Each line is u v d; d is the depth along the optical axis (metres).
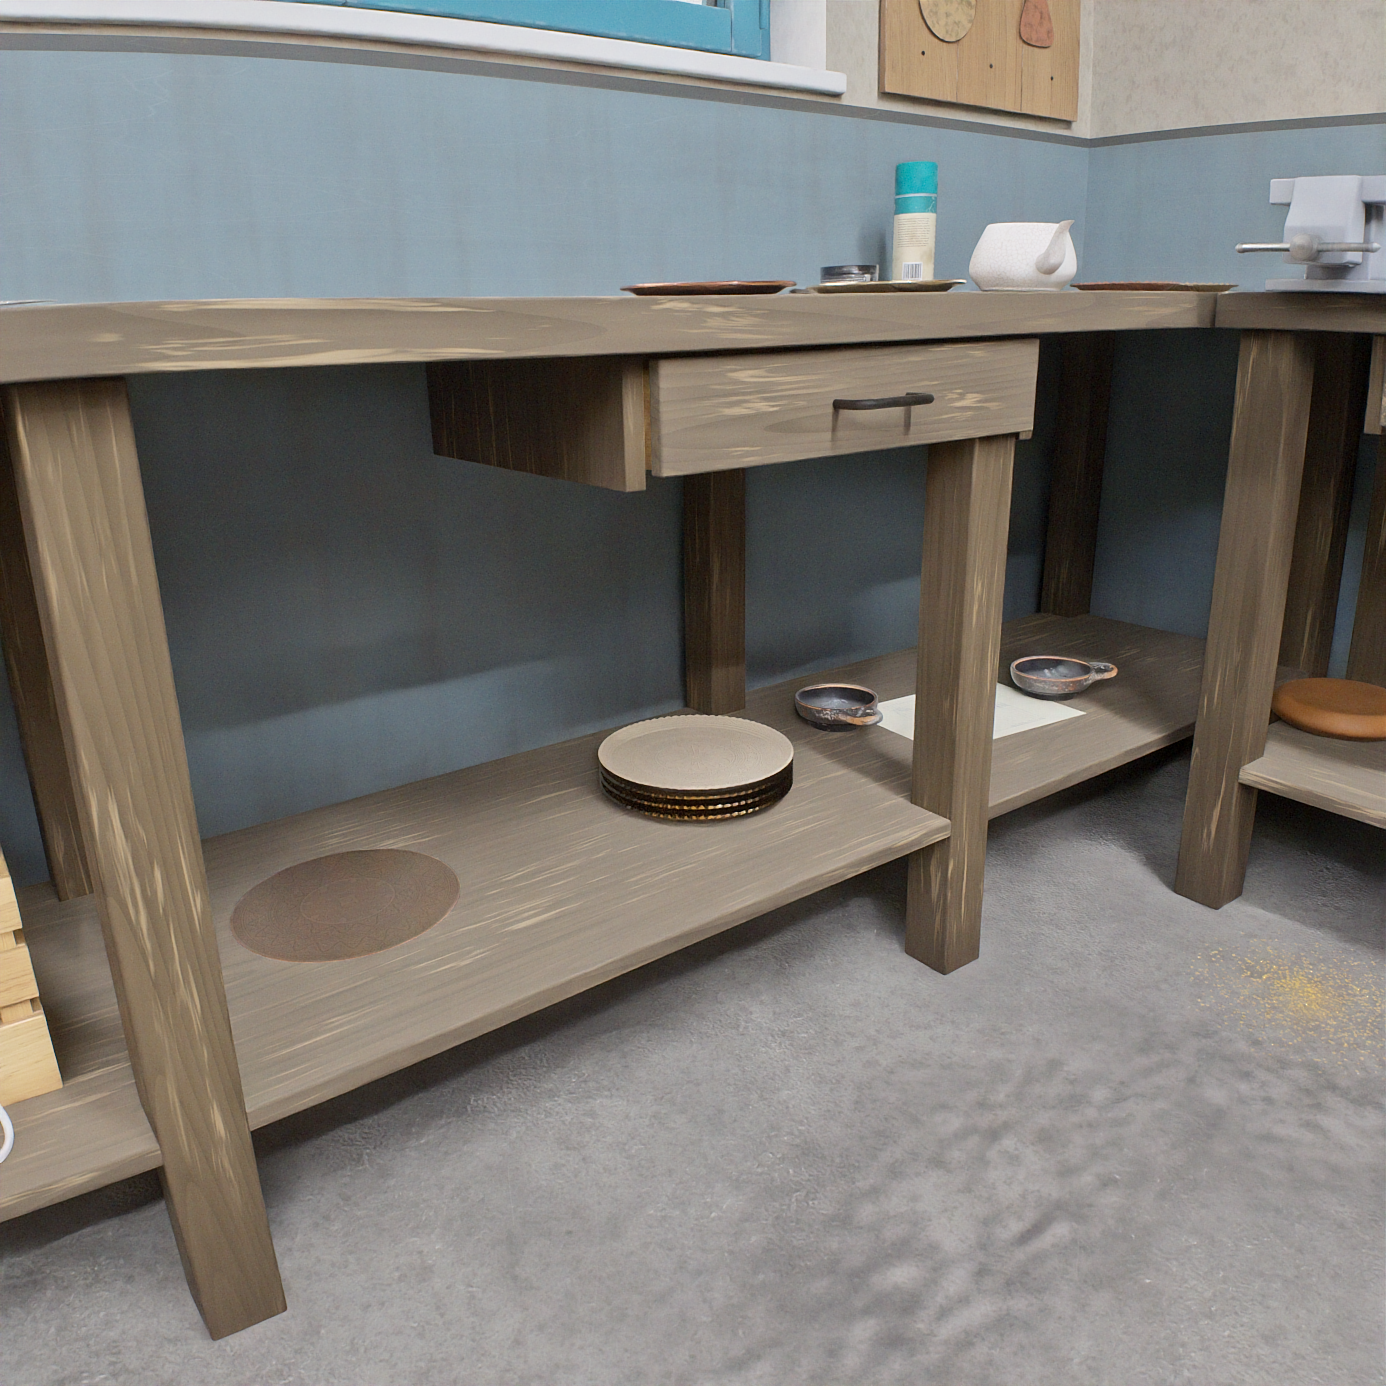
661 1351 0.902
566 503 1.594
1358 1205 1.002
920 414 1.125
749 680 1.891
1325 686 1.672
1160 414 2.092
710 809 1.345
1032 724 1.660
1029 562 2.282
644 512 1.680
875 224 1.824
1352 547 1.851
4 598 1.111
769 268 1.716
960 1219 1.031
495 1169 1.111
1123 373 2.137
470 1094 1.221
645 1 1.603
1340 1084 1.178
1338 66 1.693
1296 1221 0.993
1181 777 1.996
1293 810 1.850
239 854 1.312
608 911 1.161
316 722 1.447
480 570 1.537
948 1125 1.155
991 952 1.466
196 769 1.370
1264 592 1.414
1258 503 1.395
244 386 1.302
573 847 1.304
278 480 1.349
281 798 1.443
